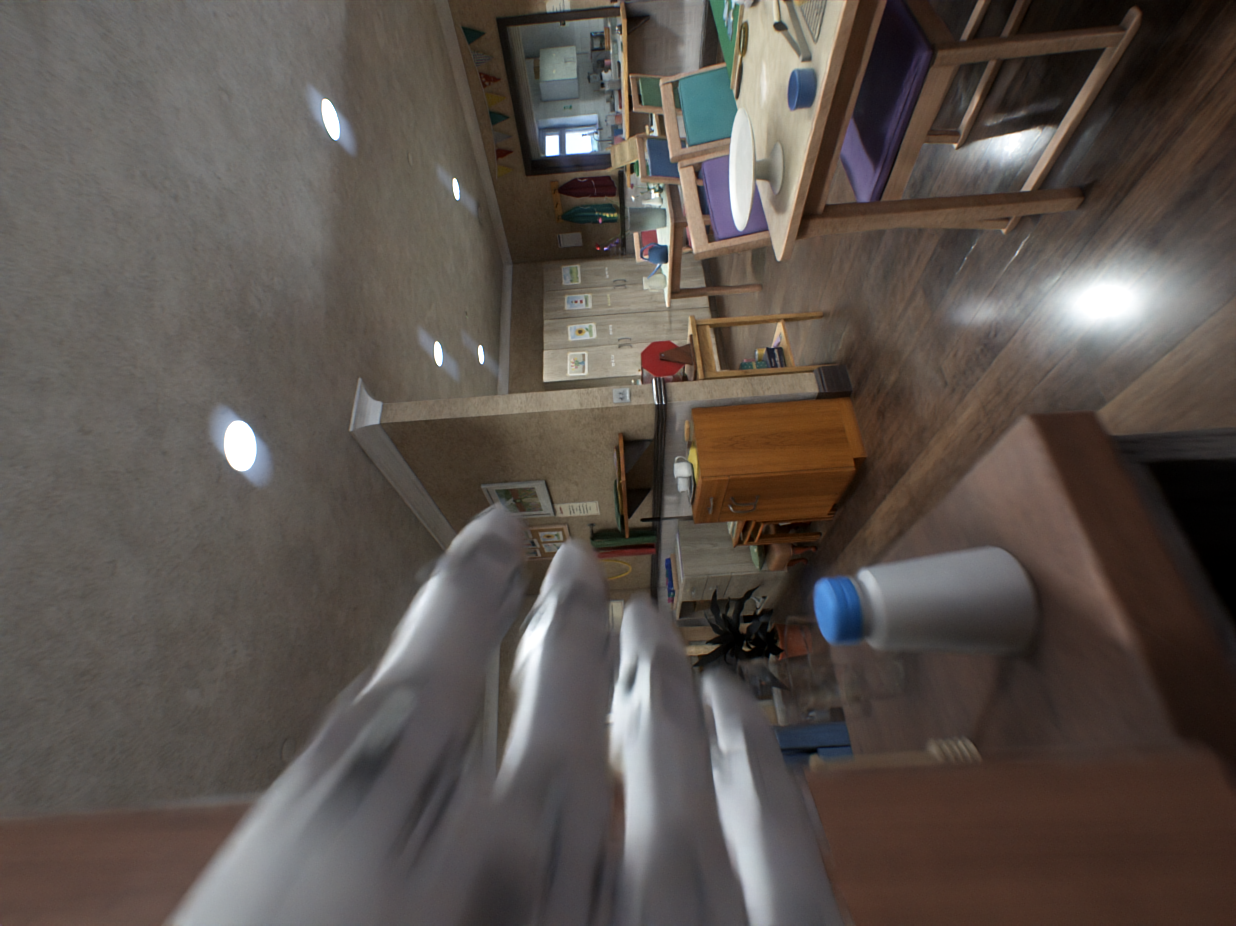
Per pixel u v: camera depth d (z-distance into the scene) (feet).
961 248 6.757
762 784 0.328
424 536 13.511
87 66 5.407
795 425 10.129
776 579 14.344
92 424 5.164
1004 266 6.045
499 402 10.598
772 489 10.154
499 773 0.216
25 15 4.866
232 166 7.383
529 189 23.425
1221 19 3.847
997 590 1.135
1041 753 0.803
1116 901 0.719
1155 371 4.447
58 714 4.693
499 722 17.717
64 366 4.946
